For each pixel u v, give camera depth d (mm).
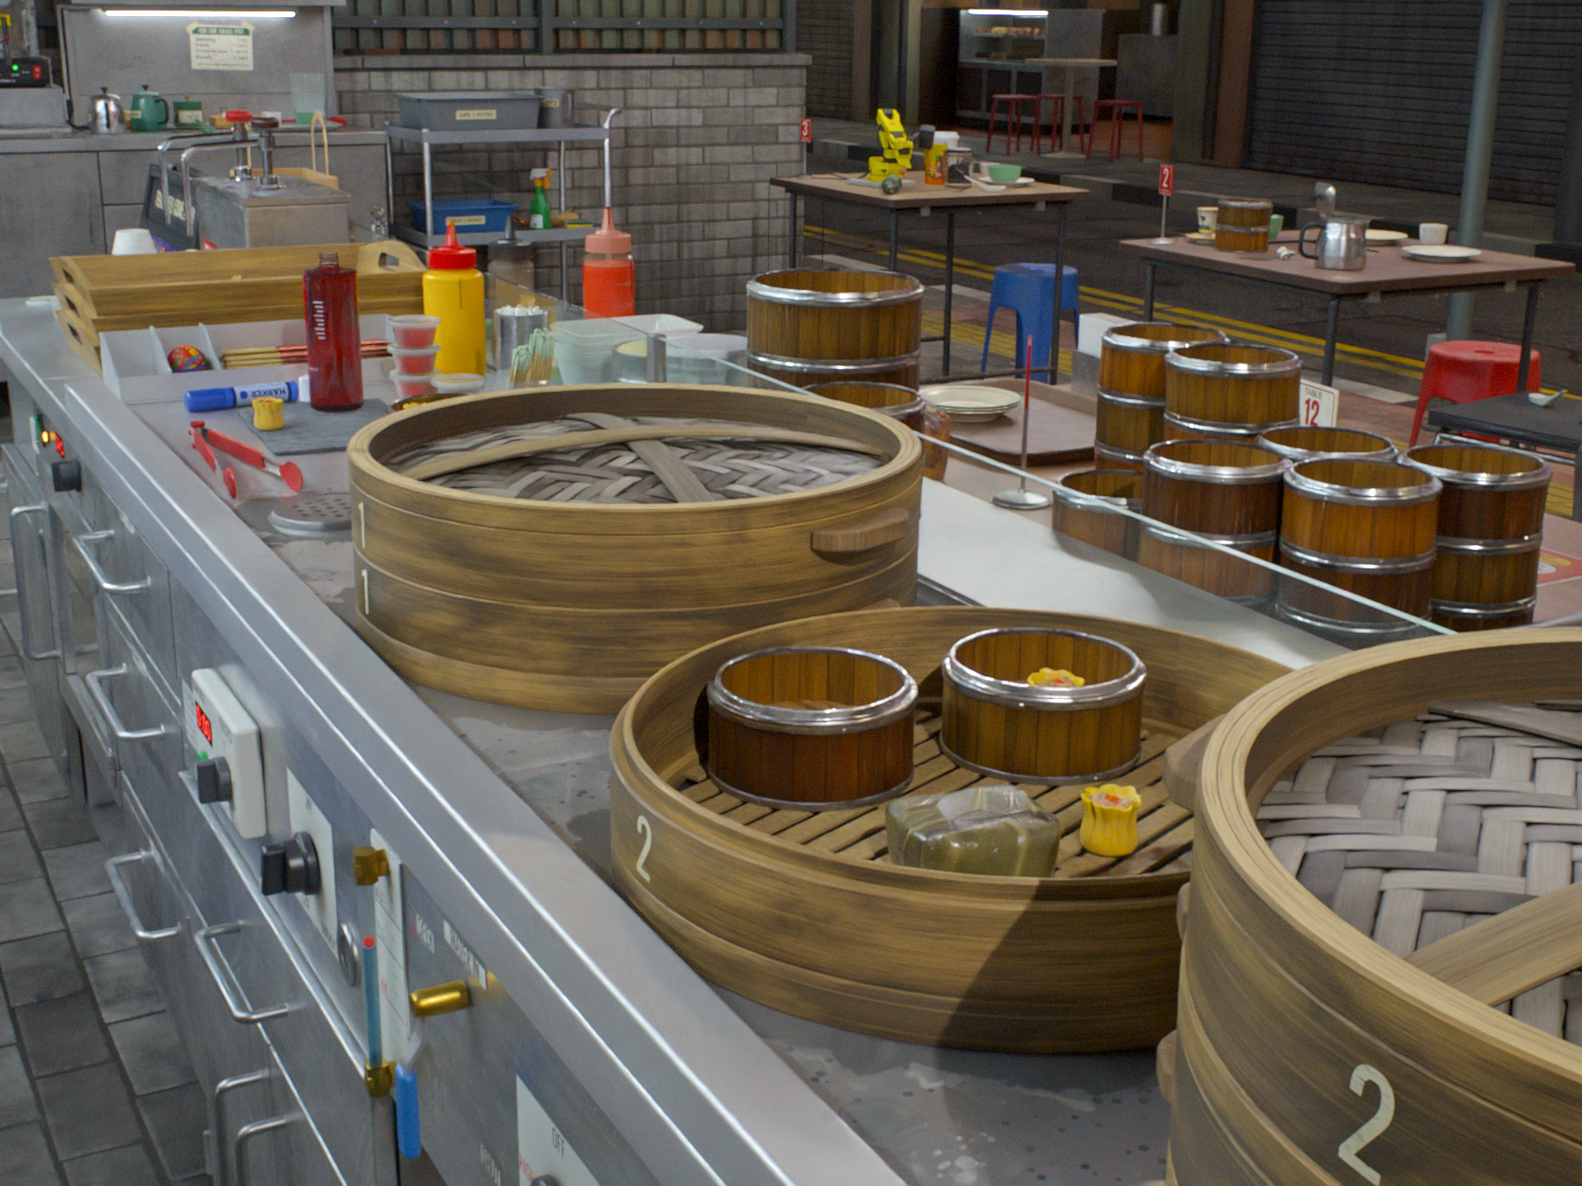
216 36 6732
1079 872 1095
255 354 2485
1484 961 592
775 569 1370
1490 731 794
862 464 1559
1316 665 814
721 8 7794
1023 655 1319
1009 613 1329
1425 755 769
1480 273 4428
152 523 1886
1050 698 1199
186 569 1758
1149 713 1311
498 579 1359
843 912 940
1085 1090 908
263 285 2545
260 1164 1828
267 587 1535
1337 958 569
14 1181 2271
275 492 1963
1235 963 630
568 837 1172
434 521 1374
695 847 990
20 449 3145
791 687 1277
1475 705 822
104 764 2534
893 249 5960
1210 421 1870
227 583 1606
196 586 1726
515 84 7345
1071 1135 872
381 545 1427
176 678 1983
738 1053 869
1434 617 1724
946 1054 936
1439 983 552
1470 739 786
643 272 7796
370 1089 1338
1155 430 1991
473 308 2474
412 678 1430
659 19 7644
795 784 1167
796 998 966
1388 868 674
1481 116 6037
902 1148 861
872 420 1626
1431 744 783
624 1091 924
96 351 2468
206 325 2495
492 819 1111
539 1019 1024
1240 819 660
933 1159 853
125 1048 2562
